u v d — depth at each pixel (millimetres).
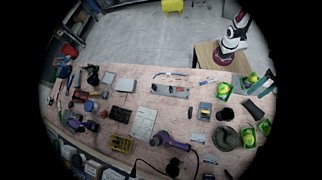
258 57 1453
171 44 1927
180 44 1878
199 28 1881
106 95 833
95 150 730
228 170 505
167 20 2140
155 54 1951
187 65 1724
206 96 658
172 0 1803
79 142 775
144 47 2069
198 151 579
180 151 603
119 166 604
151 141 456
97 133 777
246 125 549
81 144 752
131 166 645
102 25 2724
